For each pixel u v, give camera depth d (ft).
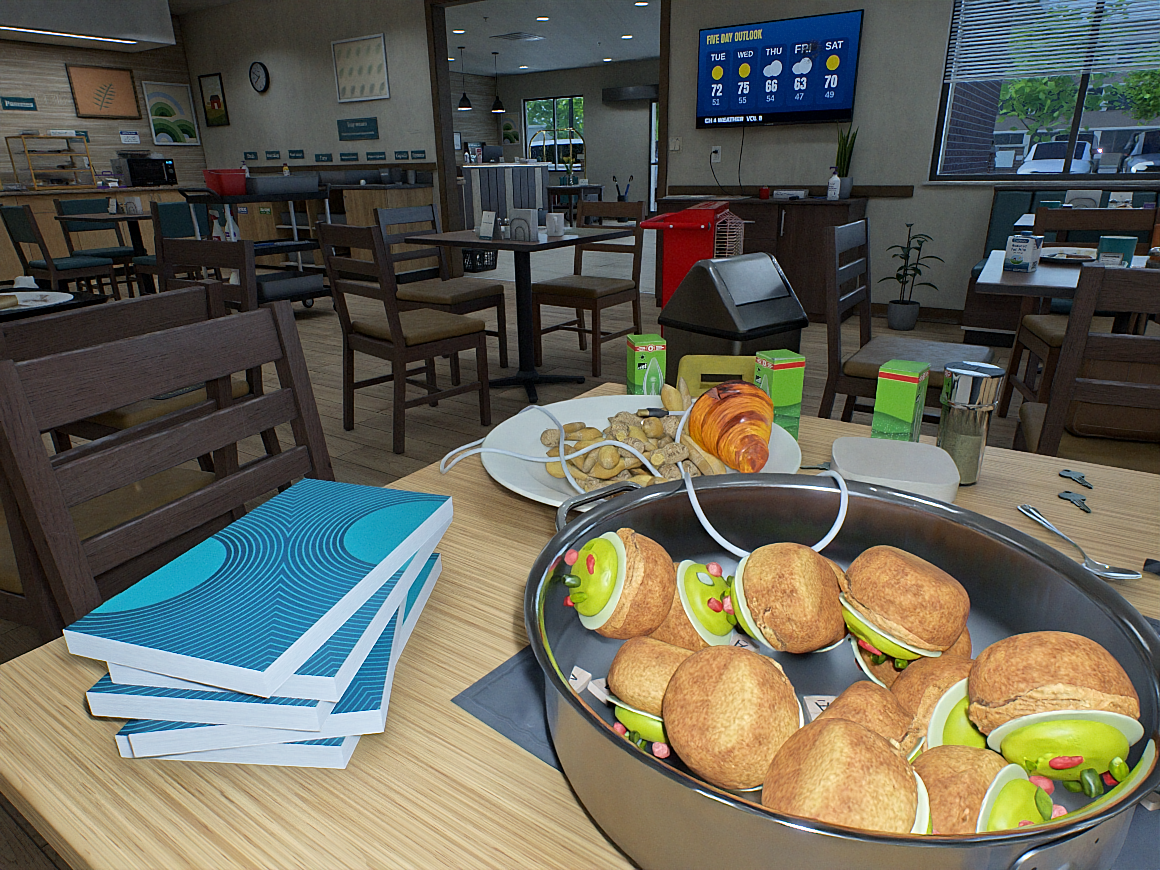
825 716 1.085
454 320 9.714
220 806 1.201
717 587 1.393
